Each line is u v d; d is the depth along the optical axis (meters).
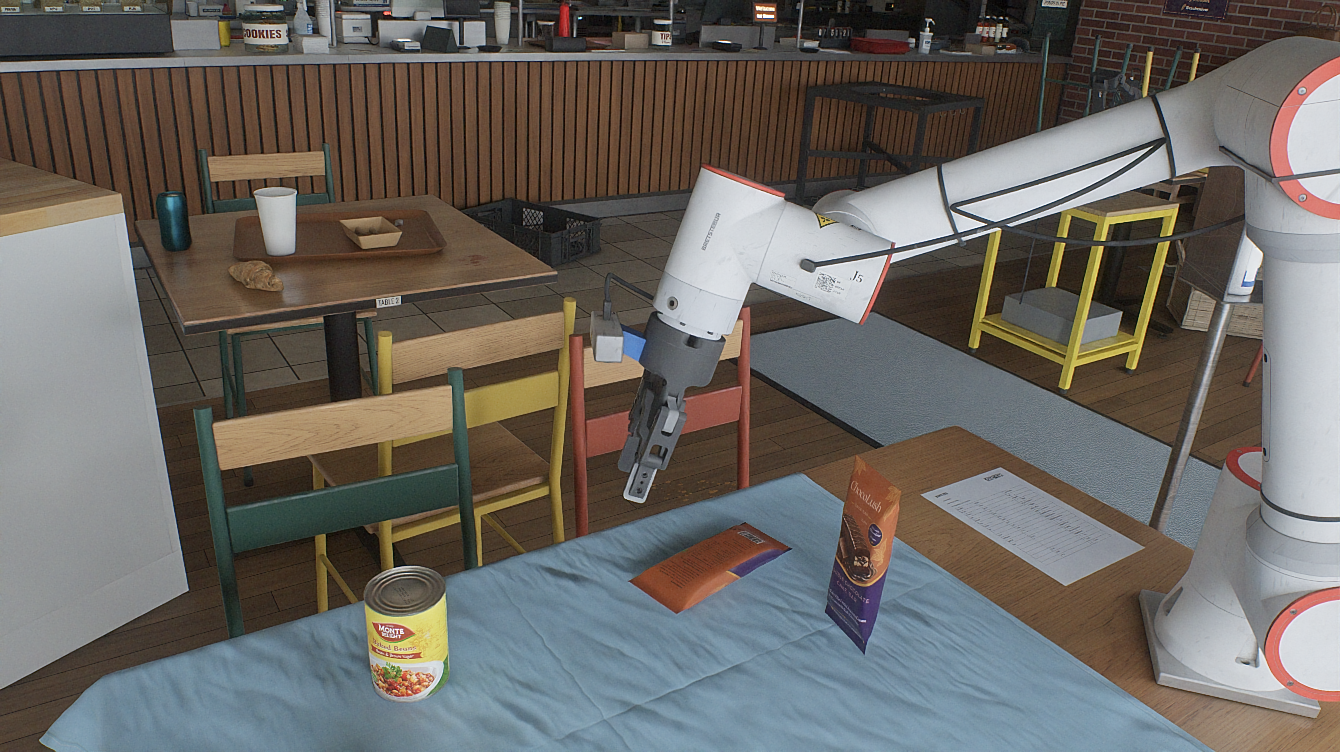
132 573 2.052
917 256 5.160
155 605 2.123
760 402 3.335
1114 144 0.830
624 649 0.982
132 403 1.951
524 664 0.951
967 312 4.360
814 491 1.300
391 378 1.520
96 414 1.889
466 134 4.819
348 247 2.171
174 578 2.148
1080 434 3.241
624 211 5.564
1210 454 3.176
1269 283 0.736
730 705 0.917
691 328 0.870
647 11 7.381
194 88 4.056
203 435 1.219
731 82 5.591
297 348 3.514
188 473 2.664
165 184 4.149
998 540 1.215
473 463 1.897
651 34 5.557
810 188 6.297
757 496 1.277
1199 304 4.301
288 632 0.967
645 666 0.960
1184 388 3.694
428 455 1.915
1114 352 3.657
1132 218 3.383
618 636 1.000
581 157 5.230
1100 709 0.938
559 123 5.081
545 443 2.965
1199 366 1.755
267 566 2.299
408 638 0.862
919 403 3.393
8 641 1.847
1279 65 0.691
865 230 0.870
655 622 1.025
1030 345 3.647
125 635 2.036
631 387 3.383
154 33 3.933
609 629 1.009
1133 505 2.817
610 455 2.921
